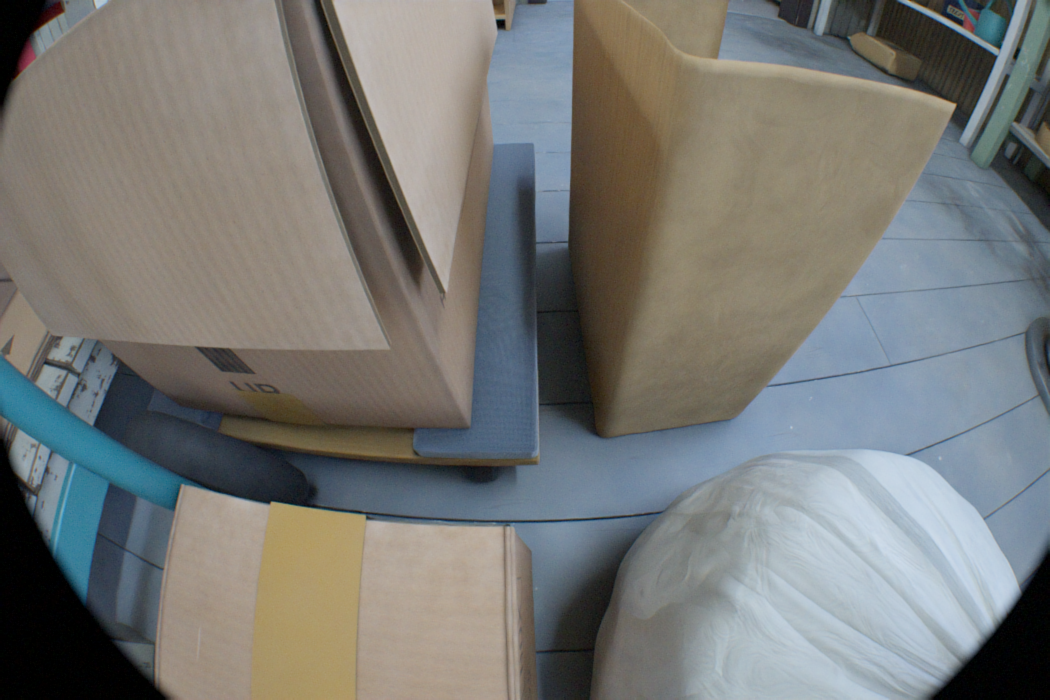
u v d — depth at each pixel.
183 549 0.141
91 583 0.219
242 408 0.277
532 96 1.012
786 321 0.280
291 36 0.087
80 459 0.104
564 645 0.284
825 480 0.155
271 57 0.083
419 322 0.189
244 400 0.264
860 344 0.494
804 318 0.279
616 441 0.427
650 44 0.169
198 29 0.073
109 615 0.201
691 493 0.242
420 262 0.193
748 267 0.226
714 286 0.237
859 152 0.166
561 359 0.500
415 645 0.132
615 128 0.249
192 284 0.132
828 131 0.157
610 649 0.179
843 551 0.117
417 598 0.147
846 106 0.147
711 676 0.102
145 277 0.127
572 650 0.286
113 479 0.123
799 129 0.157
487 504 0.381
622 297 0.273
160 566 0.276
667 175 0.173
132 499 0.323
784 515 0.149
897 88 0.138
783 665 0.091
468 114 0.253
